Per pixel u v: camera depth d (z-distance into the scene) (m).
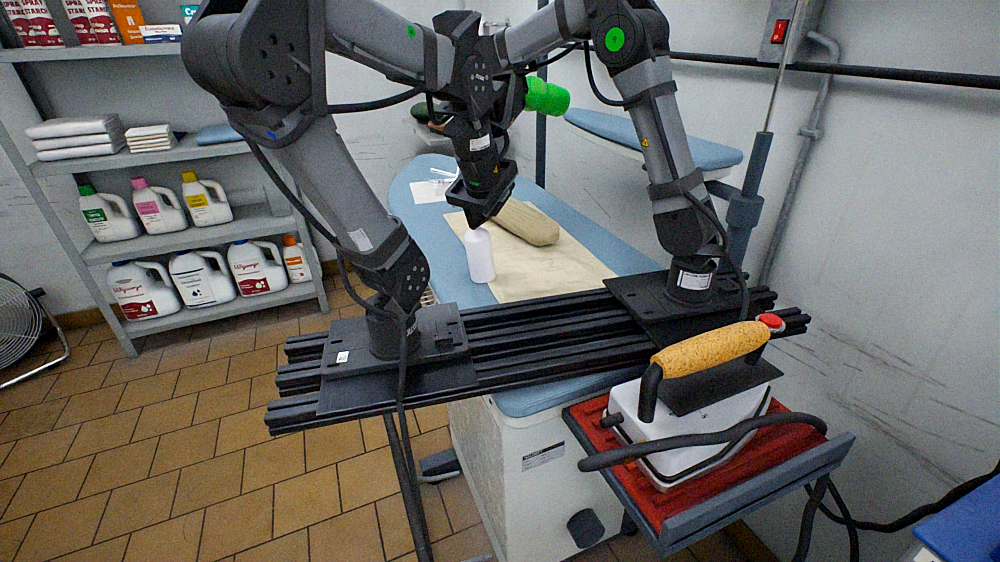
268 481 1.508
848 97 0.770
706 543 1.290
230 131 1.937
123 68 1.914
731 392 0.473
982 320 0.672
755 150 0.686
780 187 0.923
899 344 0.783
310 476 1.519
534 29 0.633
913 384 0.777
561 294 0.708
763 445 0.506
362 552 1.298
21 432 1.724
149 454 1.618
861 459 0.892
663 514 0.447
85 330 2.295
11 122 1.858
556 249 0.906
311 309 2.398
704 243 0.600
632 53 0.538
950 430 0.741
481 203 0.628
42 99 1.846
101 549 1.328
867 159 0.765
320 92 0.355
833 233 0.845
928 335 0.740
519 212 0.932
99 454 1.624
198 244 1.971
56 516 1.422
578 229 0.990
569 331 0.629
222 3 0.360
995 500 0.449
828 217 0.847
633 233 1.414
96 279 2.243
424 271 0.538
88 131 1.713
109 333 2.266
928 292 0.727
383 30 0.413
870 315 0.816
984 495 0.454
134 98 1.974
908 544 0.845
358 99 2.322
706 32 1.003
